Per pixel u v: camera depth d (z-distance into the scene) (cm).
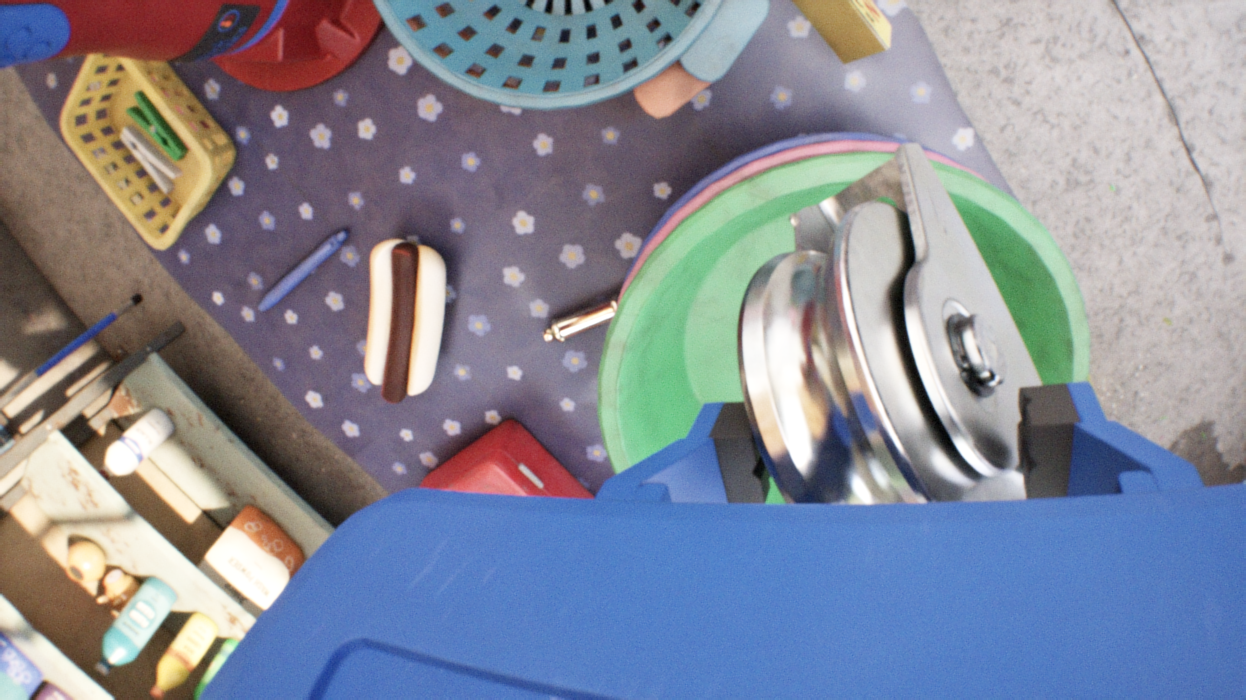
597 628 8.0
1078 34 99.5
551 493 56.9
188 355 157.9
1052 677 5.4
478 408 59.1
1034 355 37.9
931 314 12.0
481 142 47.6
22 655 88.0
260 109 47.8
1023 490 13.5
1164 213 111.9
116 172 47.7
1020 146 111.2
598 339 54.4
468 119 46.9
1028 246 31.7
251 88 47.0
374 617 9.1
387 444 62.6
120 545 121.1
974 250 15.9
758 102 44.1
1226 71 95.7
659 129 45.8
